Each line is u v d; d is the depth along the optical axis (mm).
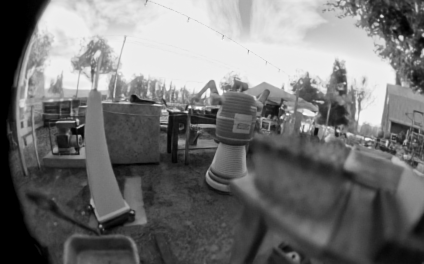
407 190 133
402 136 2268
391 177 301
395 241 68
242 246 408
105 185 634
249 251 391
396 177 282
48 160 597
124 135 1495
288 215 251
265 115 10783
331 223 217
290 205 282
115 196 700
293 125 4277
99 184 590
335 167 194
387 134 2948
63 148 902
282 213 257
